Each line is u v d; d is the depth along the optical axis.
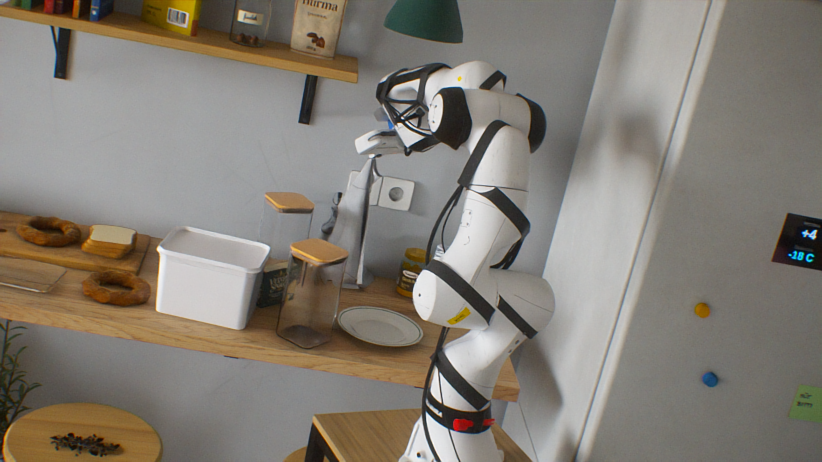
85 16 2.235
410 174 2.554
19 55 2.407
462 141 1.789
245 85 2.458
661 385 1.985
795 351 1.975
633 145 2.069
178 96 2.459
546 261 2.650
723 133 1.819
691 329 1.947
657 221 1.872
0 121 2.457
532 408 2.467
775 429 2.032
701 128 1.814
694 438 2.029
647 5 2.133
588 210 2.300
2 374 2.683
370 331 2.287
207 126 2.487
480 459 1.754
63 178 2.513
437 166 2.550
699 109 1.802
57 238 2.332
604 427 2.010
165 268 2.134
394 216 2.589
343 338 2.239
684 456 2.042
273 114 2.486
